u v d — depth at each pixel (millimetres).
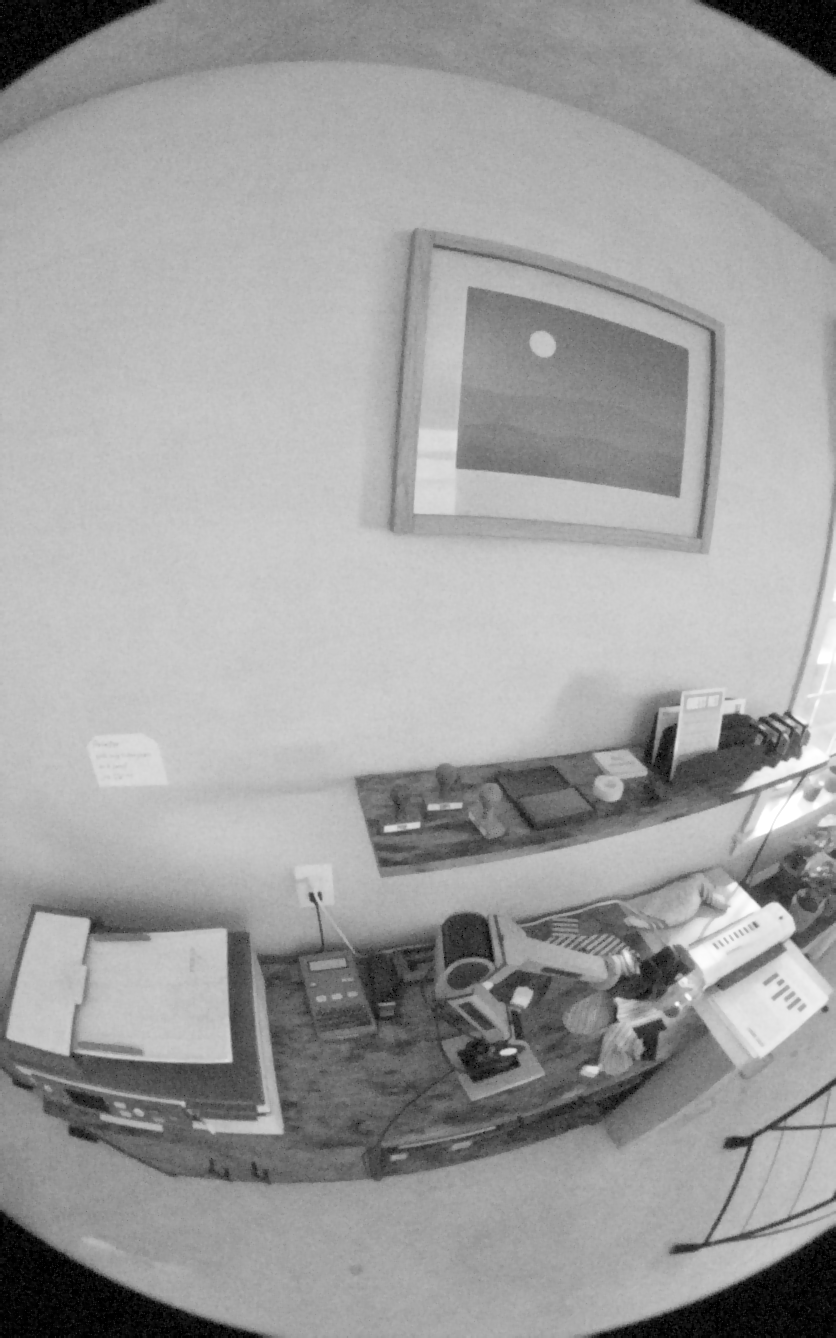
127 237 427
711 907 1084
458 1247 562
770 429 786
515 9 175
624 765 859
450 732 831
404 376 596
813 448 832
